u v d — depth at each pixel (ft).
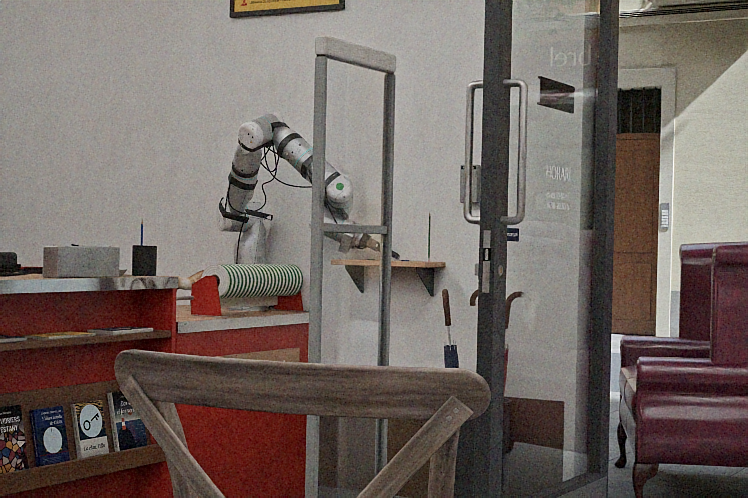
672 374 16.030
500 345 12.589
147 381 5.482
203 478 5.400
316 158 10.240
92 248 13.146
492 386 12.446
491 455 12.462
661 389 16.212
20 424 12.586
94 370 13.735
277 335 16.006
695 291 19.866
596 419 15.185
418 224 16.183
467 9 15.876
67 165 18.989
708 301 19.819
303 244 17.002
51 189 19.137
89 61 18.799
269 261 17.259
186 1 17.956
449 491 5.251
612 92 15.240
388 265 11.208
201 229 17.805
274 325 15.873
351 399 5.082
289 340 16.244
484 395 5.042
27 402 12.806
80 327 13.533
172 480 5.696
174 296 14.181
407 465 5.092
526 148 12.433
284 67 17.165
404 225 16.279
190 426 14.524
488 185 12.453
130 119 18.423
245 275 15.622
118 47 18.538
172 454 5.461
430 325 16.092
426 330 16.119
